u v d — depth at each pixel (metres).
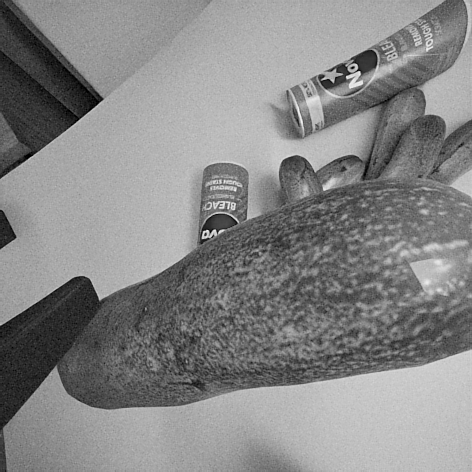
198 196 0.483
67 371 0.112
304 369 0.057
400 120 0.383
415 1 0.471
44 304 0.075
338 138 0.446
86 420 0.430
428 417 0.335
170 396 0.081
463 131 0.364
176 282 0.073
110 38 0.645
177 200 0.491
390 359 0.052
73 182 0.560
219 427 0.383
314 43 0.502
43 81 1.192
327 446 0.349
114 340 0.087
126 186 0.526
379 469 0.335
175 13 0.677
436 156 0.341
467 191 0.383
